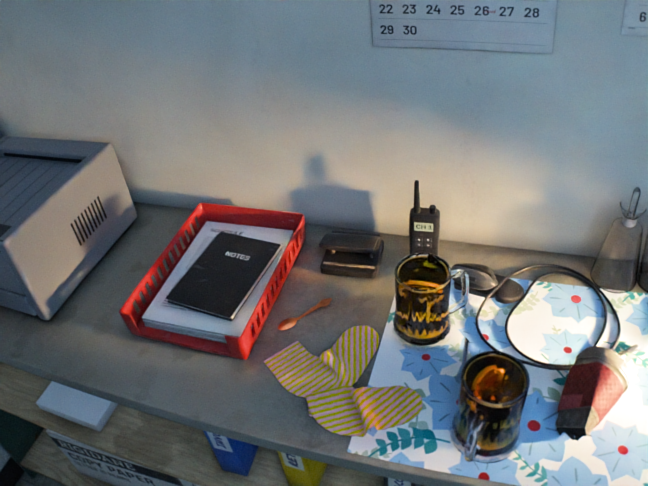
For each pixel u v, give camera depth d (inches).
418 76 37.29
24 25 45.33
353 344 36.98
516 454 29.04
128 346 38.75
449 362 34.91
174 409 34.00
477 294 39.21
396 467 29.42
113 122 48.86
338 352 36.44
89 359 37.97
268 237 45.77
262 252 43.58
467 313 38.13
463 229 43.77
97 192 45.57
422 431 31.07
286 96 41.56
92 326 40.68
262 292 40.57
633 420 29.50
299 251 45.60
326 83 39.84
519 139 37.63
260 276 41.66
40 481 65.42
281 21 37.97
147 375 36.44
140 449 49.22
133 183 52.88
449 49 35.45
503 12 32.77
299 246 45.20
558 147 37.01
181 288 41.07
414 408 32.32
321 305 40.10
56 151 46.85
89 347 38.93
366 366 35.39
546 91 34.97
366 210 45.73
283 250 44.23
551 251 42.31
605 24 31.19
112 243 48.11
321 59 38.81
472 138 38.77
